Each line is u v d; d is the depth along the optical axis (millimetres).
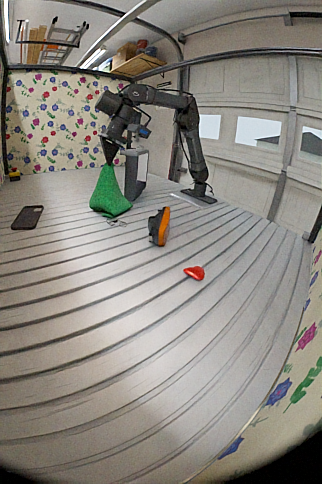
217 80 1349
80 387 124
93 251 398
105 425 79
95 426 77
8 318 195
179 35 1410
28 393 97
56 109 1014
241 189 1428
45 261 343
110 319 238
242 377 122
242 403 84
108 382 142
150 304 267
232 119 1352
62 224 502
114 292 289
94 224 529
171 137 2109
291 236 475
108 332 211
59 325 209
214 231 515
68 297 265
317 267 253
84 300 264
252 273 326
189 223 561
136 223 543
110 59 2264
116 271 342
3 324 181
